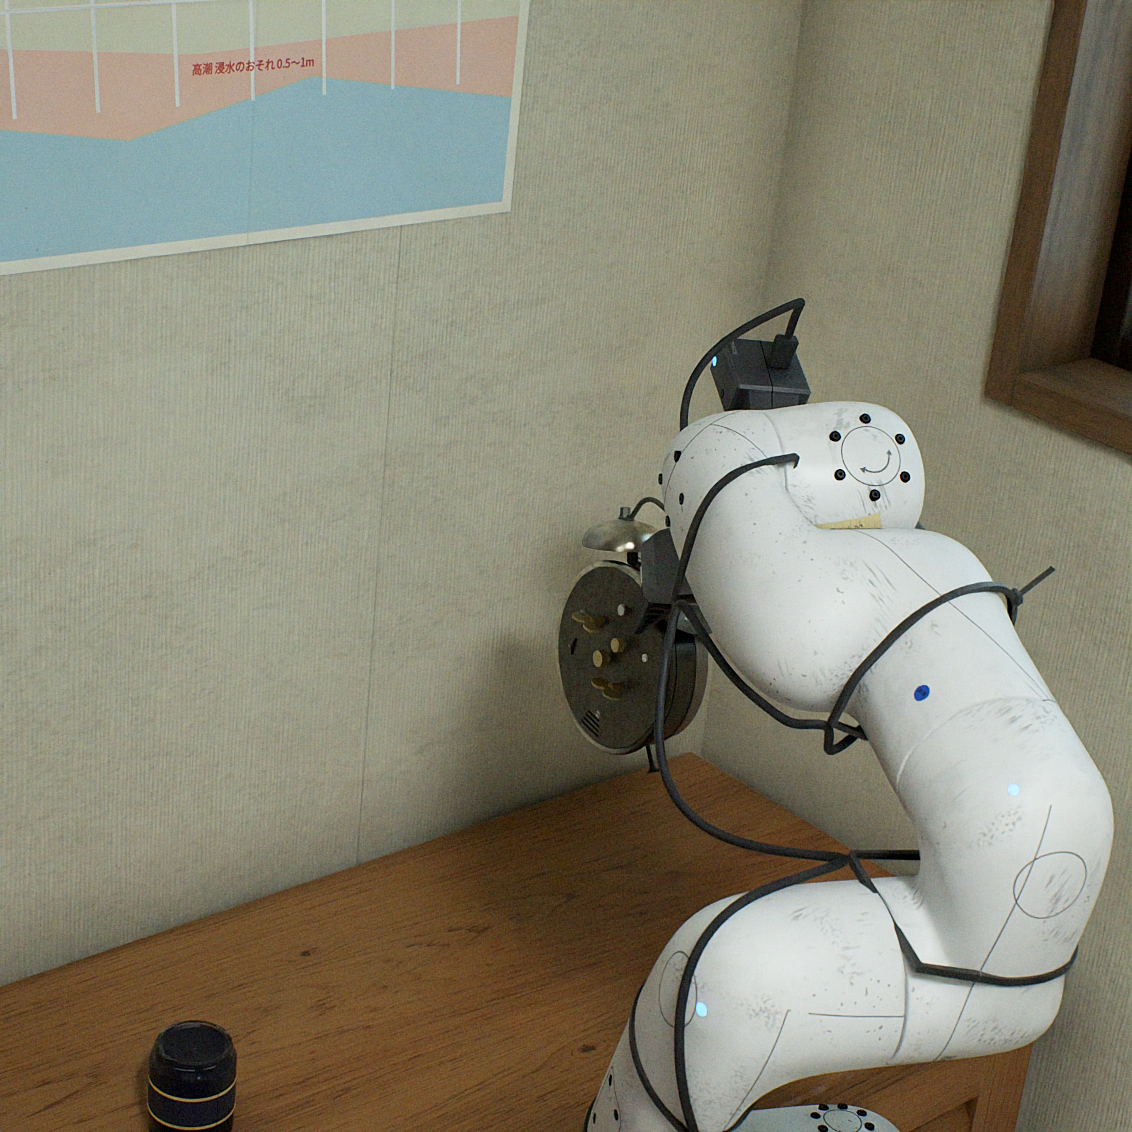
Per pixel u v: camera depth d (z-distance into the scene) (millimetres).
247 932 1567
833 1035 951
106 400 1386
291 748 1592
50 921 1507
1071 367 1582
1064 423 1536
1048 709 958
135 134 1330
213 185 1378
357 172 1445
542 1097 1431
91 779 1485
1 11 1247
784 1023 944
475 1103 1419
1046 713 954
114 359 1379
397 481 1565
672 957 977
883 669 990
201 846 1570
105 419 1390
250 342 1441
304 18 1376
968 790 929
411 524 1589
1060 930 946
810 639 995
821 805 1802
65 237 1325
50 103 1287
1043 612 1596
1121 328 1588
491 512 1635
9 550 1380
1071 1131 1671
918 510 1093
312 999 1503
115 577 1439
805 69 1665
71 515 1400
